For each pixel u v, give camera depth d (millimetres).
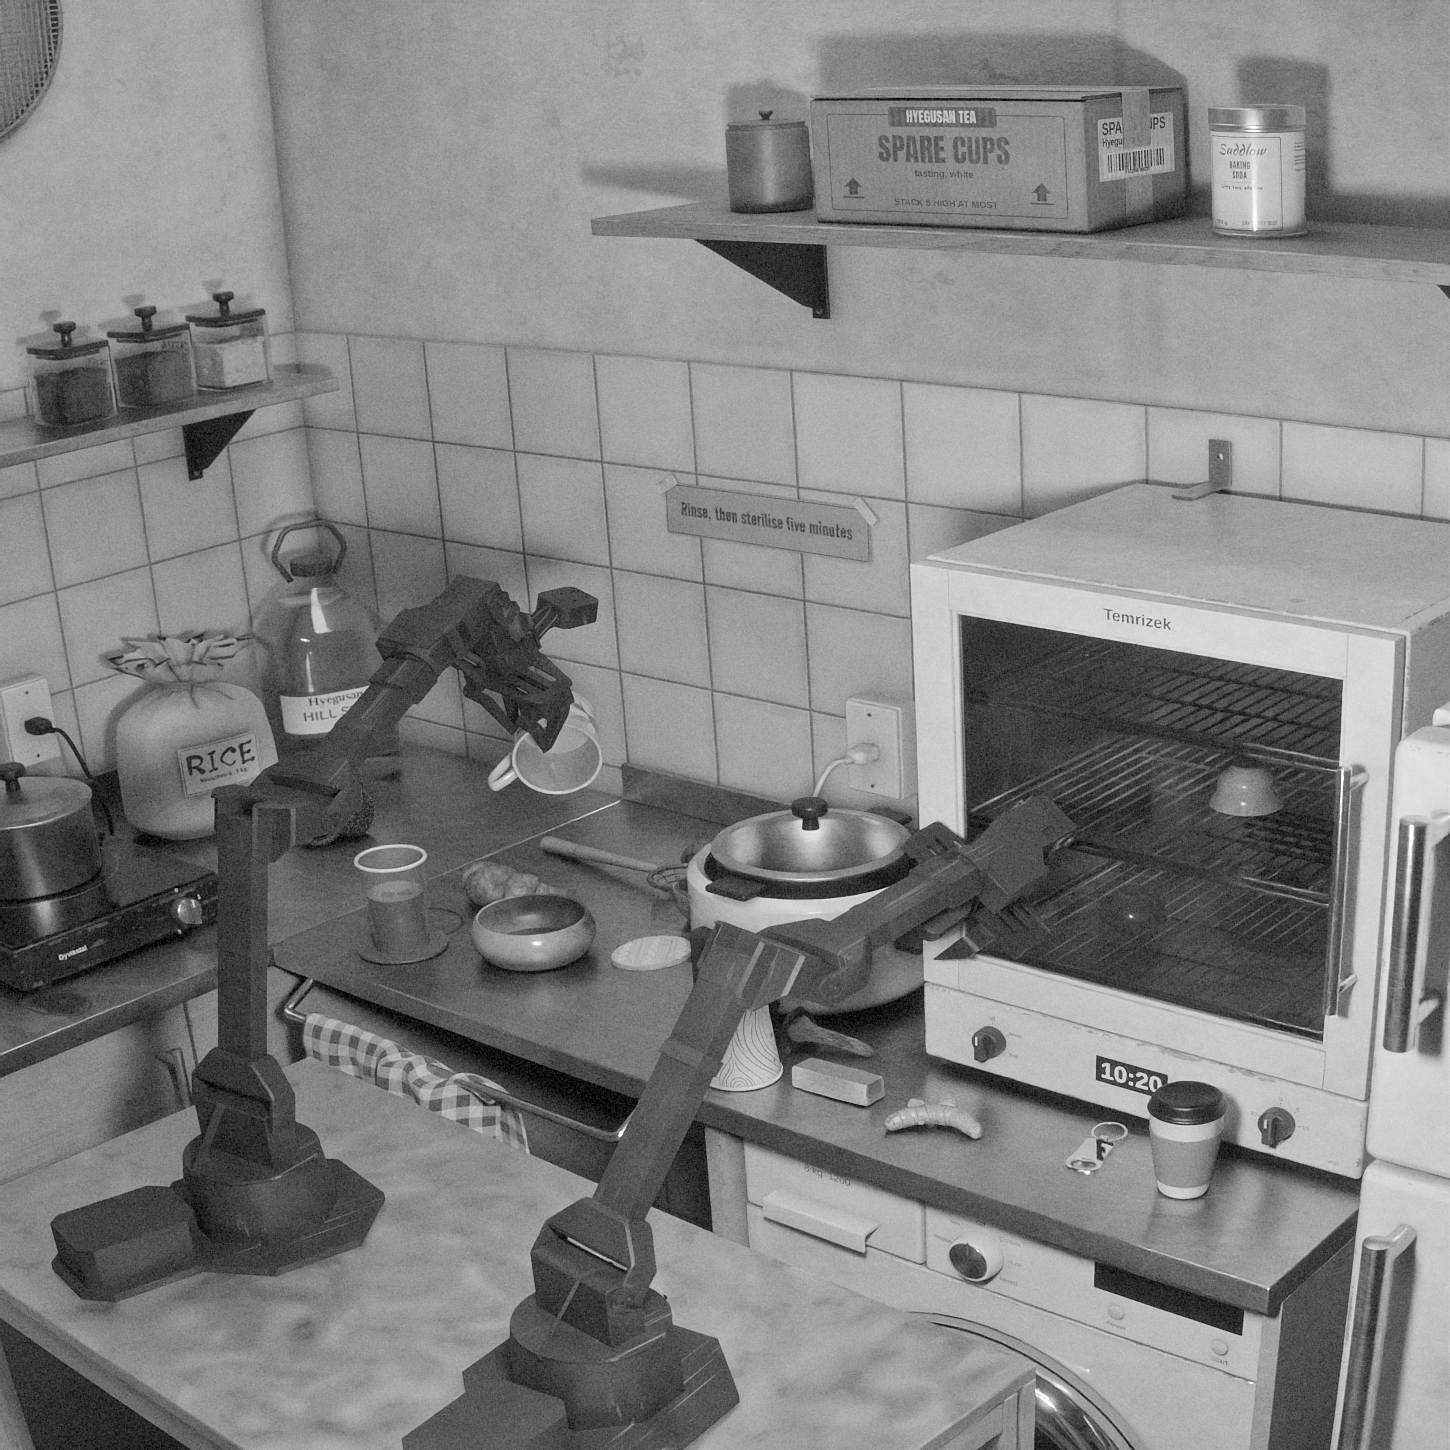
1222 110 1899
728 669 2757
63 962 2451
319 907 2641
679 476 2705
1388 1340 1656
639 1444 1658
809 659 2665
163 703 2827
